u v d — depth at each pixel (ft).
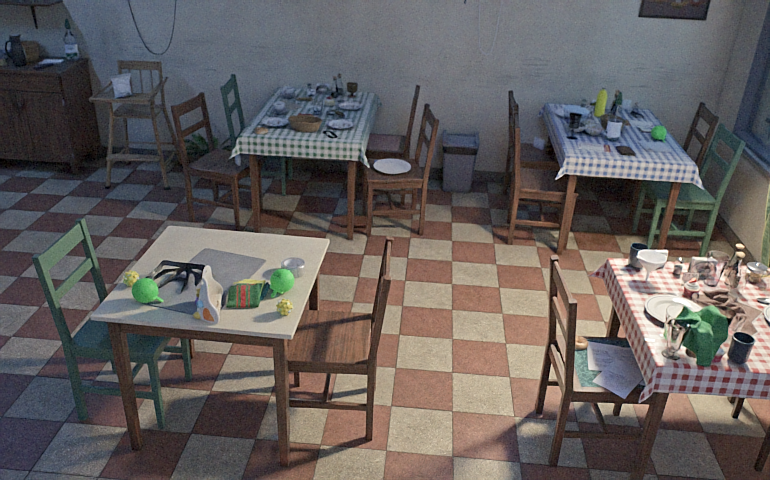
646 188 16.283
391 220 17.206
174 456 10.065
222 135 19.630
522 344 12.824
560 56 17.867
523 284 14.722
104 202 17.507
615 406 11.113
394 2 17.583
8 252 15.098
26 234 15.855
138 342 10.028
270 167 19.924
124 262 14.908
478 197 18.649
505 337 13.001
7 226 16.166
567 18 17.424
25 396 11.071
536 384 11.816
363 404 10.241
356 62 18.365
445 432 10.714
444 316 13.535
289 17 17.966
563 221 15.544
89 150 19.380
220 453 10.153
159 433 10.461
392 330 13.055
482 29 17.714
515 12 17.458
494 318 13.542
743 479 10.092
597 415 10.258
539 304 14.051
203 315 8.834
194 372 11.755
